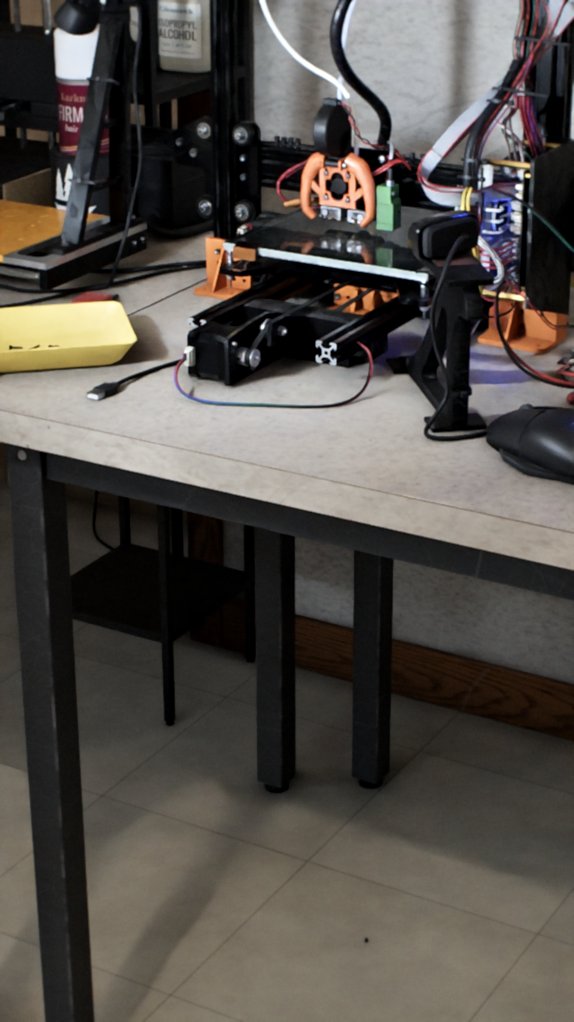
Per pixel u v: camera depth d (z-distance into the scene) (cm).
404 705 274.9
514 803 251.0
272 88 254.9
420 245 160.6
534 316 184.9
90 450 166.2
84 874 194.1
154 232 218.6
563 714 264.6
